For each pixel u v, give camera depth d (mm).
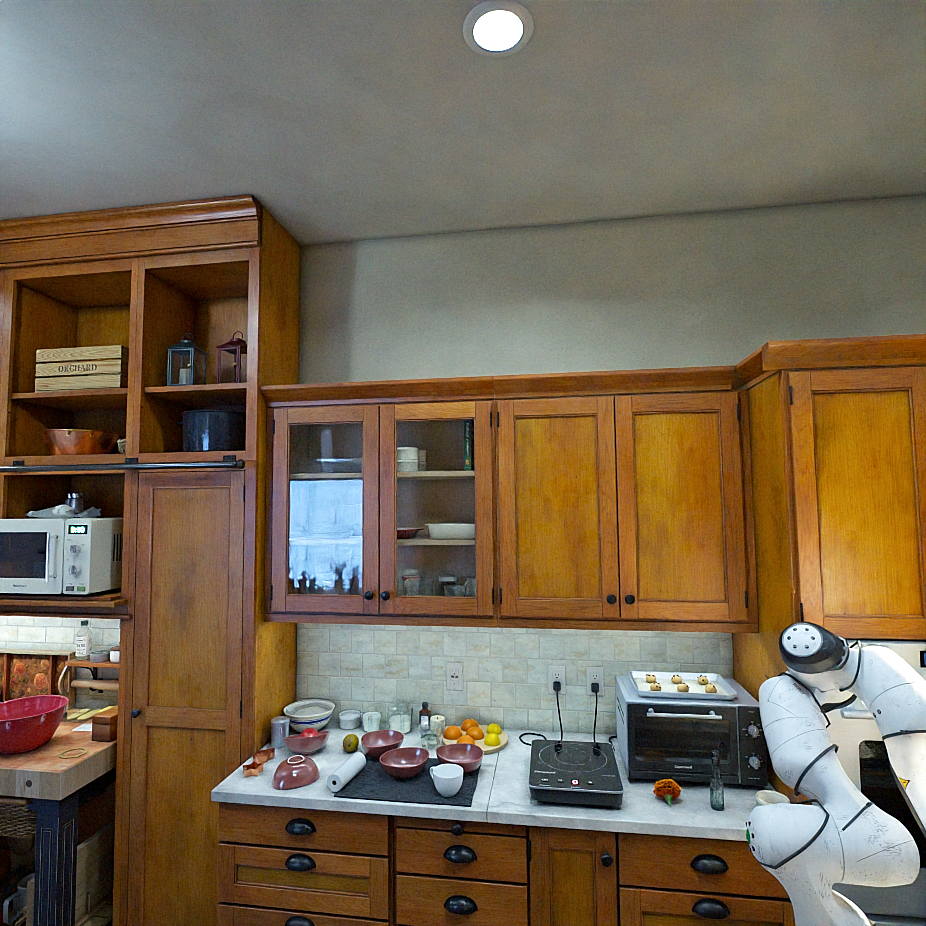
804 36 1475
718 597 1967
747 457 1993
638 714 1882
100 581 2244
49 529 2225
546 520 2075
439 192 2207
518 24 1427
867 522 1644
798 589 1660
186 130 1825
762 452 1887
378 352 2553
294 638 2491
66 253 2370
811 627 1134
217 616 2185
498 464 2125
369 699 2442
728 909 1619
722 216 2364
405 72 1591
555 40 1485
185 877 2134
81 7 1368
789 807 986
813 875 926
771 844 949
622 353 2388
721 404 1999
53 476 2627
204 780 2148
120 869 2168
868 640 1618
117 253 2337
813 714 1094
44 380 2419
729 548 1963
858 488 1653
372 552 2156
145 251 2308
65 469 2235
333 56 1531
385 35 1464
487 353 2477
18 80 1600
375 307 2570
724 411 1996
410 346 2532
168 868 2147
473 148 1935
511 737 2262
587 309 2423
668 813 1692
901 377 1647
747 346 2314
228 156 1964
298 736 2188
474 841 1742
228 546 2193
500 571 2078
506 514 2088
